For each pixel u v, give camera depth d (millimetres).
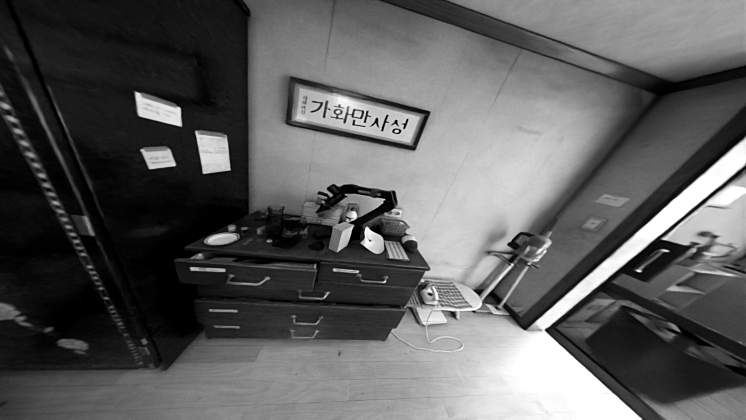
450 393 810
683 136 838
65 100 318
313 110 823
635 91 917
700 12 565
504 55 800
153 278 565
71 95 323
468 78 829
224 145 718
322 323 802
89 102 346
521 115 924
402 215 1143
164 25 430
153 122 459
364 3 686
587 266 1036
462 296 1268
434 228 1213
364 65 774
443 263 1376
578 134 996
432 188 1073
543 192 1154
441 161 1001
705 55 706
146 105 435
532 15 672
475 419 737
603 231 1014
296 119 834
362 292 765
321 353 878
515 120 933
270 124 846
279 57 738
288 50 730
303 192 1016
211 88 597
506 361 1006
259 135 864
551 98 899
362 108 836
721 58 707
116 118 389
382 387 787
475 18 714
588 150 1046
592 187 1107
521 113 919
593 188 1101
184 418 605
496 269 1460
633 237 904
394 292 782
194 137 581
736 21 572
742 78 737
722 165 747
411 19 719
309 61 752
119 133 400
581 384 955
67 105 322
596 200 1072
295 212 1069
